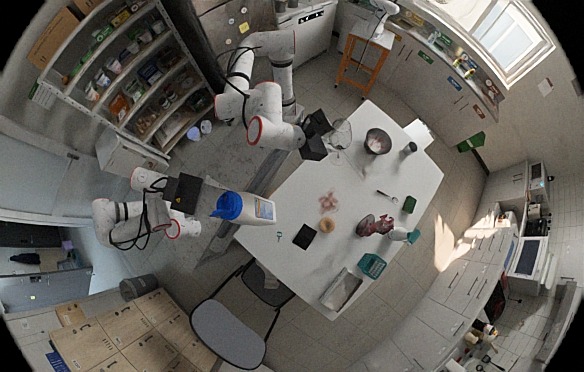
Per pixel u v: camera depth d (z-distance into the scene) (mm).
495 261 785
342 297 811
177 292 1555
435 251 1529
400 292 1486
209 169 1092
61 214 833
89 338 356
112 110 899
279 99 440
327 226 900
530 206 659
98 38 338
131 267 1598
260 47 538
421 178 919
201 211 1053
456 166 1663
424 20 888
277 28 1105
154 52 957
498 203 1163
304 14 1089
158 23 605
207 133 1806
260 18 887
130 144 1152
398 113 1782
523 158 841
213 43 846
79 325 354
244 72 470
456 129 1399
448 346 655
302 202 922
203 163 1754
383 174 930
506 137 991
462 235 1504
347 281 829
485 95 850
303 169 947
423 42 943
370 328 1437
